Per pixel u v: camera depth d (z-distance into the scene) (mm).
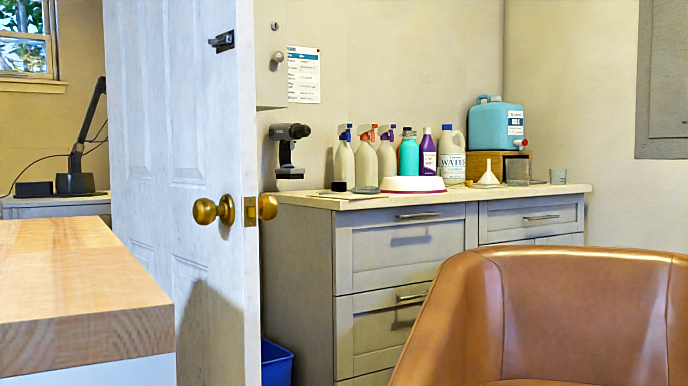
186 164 1397
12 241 827
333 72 2372
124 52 1752
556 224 2431
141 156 1660
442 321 1469
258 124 2207
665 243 2318
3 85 3974
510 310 1827
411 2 2567
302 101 2300
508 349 1798
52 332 443
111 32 1823
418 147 2387
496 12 2849
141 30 1607
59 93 4156
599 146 2514
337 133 2316
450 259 1862
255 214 1180
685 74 2223
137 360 469
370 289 1935
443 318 1485
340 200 1820
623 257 1789
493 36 2847
